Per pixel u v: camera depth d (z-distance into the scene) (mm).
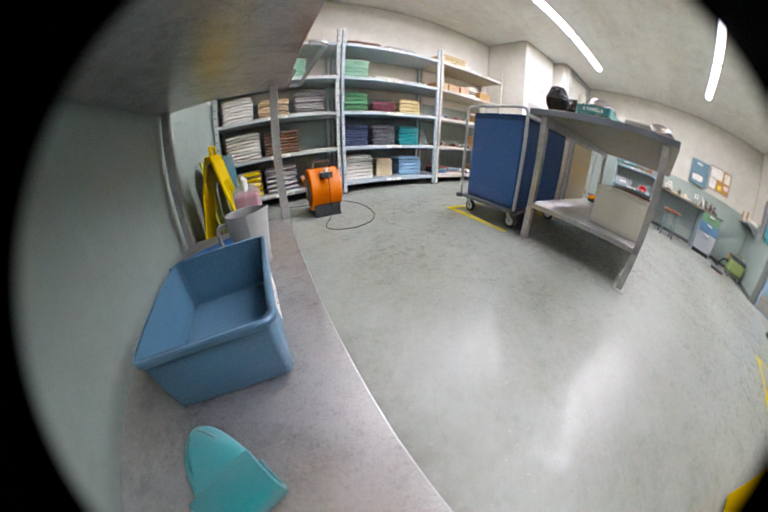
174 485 125
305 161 2288
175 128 606
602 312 818
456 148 2773
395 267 1071
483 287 958
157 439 168
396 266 1078
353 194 2285
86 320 144
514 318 798
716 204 1544
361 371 604
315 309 478
